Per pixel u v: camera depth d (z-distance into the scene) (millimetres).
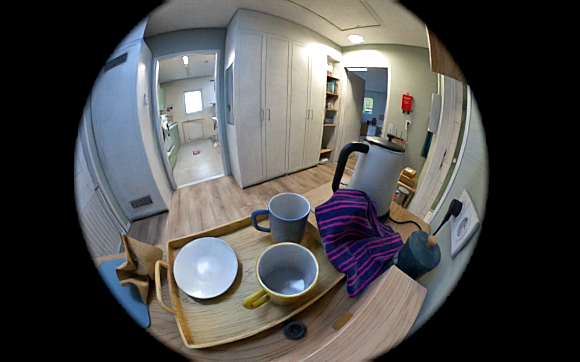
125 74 488
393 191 279
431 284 84
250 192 1958
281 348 87
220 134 2016
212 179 2241
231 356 62
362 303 113
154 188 1203
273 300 140
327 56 1815
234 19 933
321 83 1961
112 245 556
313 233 303
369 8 489
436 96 603
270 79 1511
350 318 93
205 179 2224
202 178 2257
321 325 123
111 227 658
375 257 224
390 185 268
